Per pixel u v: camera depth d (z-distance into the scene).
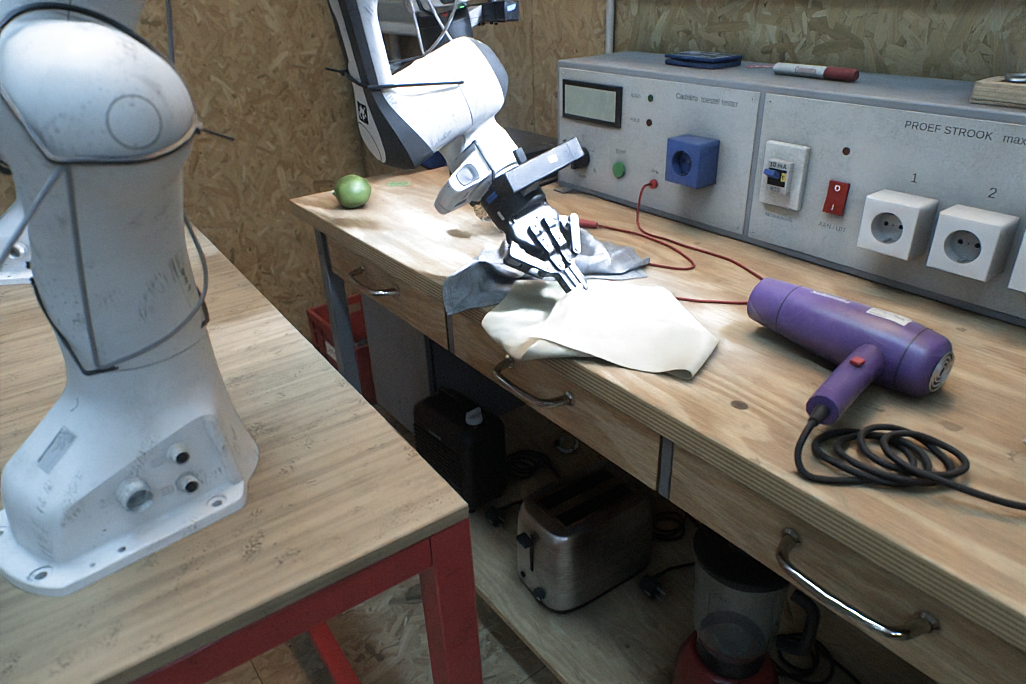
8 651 0.496
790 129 1.005
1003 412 0.697
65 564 0.553
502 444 1.602
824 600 0.613
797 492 0.613
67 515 0.541
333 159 2.559
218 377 0.632
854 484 0.611
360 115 0.793
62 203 0.466
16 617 0.522
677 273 1.031
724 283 0.994
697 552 1.012
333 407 0.758
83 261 0.506
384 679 1.456
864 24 1.079
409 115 0.781
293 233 2.568
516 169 0.818
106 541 0.570
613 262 1.064
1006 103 0.812
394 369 2.034
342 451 0.688
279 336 0.910
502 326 0.895
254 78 2.300
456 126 0.816
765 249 1.103
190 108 0.472
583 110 1.316
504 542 1.553
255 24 2.245
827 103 0.951
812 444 0.650
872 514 0.578
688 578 1.445
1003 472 0.618
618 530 1.354
